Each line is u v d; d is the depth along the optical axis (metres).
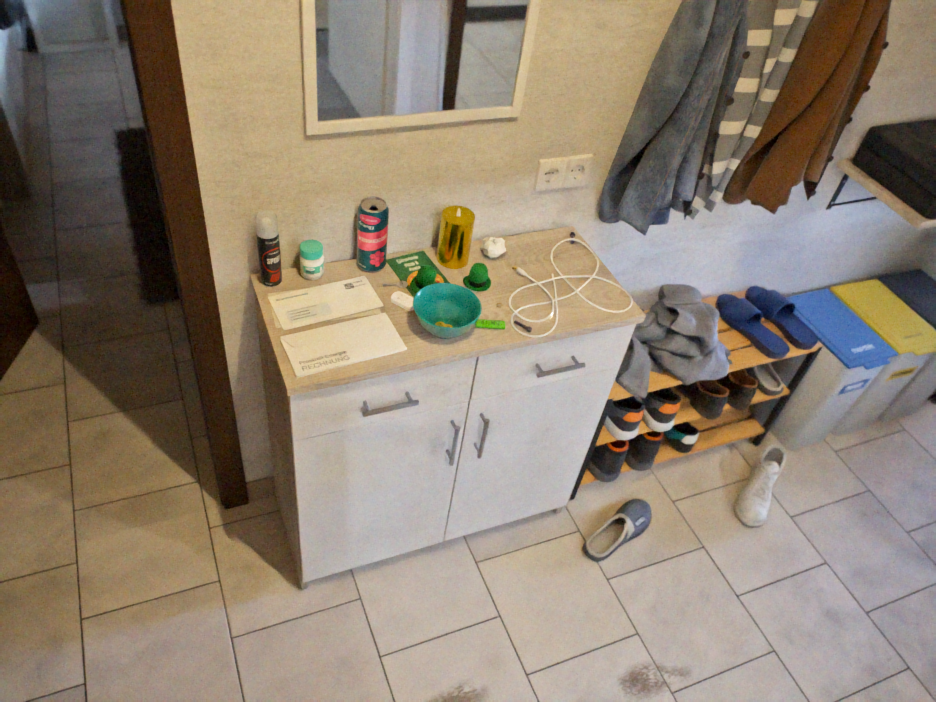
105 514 2.143
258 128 1.423
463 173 1.680
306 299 1.601
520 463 1.978
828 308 2.468
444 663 1.955
